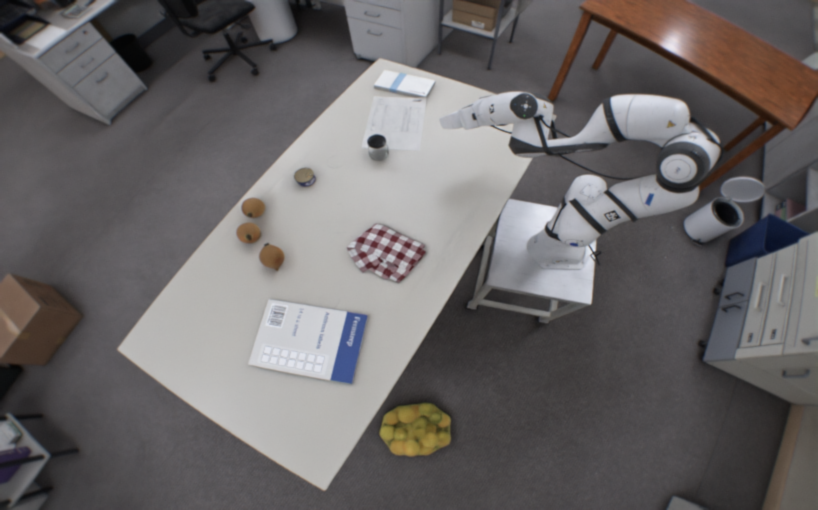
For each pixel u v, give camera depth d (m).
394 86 1.346
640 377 1.588
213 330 1.008
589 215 0.874
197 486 1.443
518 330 1.703
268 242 1.043
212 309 1.033
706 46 1.478
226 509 1.403
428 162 1.220
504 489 1.423
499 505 1.397
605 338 1.671
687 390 1.549
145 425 1.552
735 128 2.197
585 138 0.774
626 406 1.539
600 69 2.424
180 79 2.517
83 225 2.018
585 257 1.249
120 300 1.814
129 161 2.206
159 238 1.960
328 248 1.102
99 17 2.250
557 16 2.704
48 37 1.740
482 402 1.577
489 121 0.902
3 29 1.798
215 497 1.424
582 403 1.556
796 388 1.250
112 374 1.652
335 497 1.428
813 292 1.072
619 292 1.760
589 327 1.696
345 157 1.239
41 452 1.313
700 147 0.601
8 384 1.597
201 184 2.099
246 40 2.632
